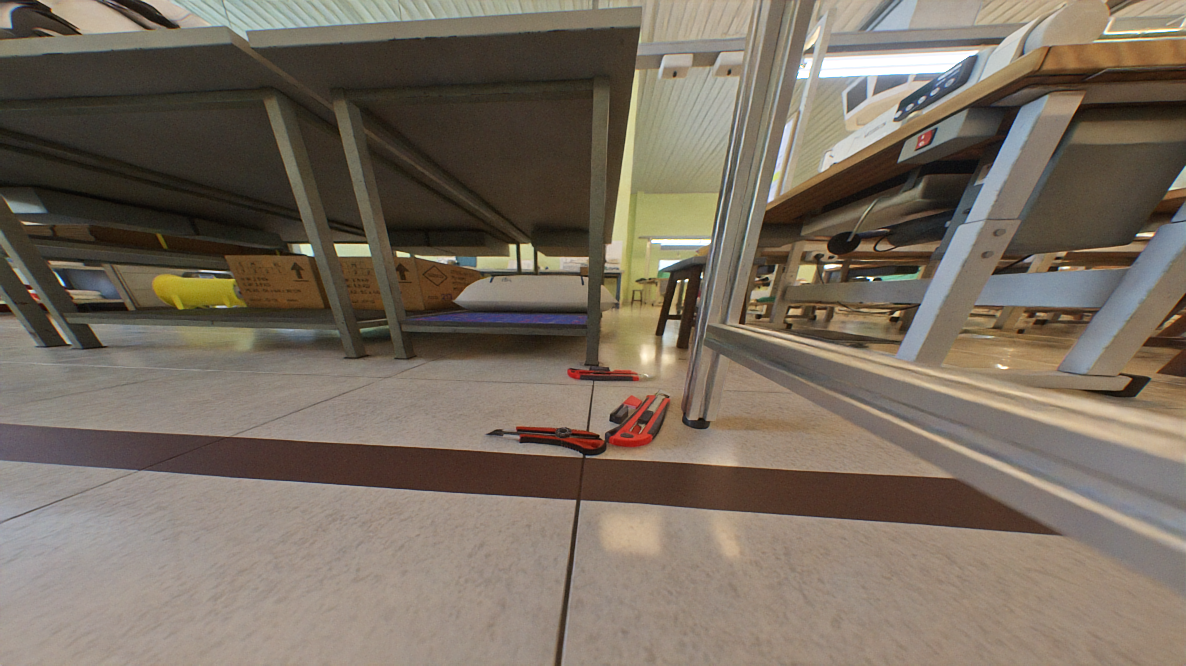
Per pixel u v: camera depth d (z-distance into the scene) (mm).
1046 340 1134
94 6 504
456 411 422
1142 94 393
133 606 157
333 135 667
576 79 504
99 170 902
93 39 455
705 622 153
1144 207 465
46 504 230
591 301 647
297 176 588
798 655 139
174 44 448
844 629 151
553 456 308
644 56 1469
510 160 815
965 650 142
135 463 285
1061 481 73
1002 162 432
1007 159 427
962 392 91
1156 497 58
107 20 511
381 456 303
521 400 469
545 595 165
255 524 213
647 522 220
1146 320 480
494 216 1407
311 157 815
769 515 229
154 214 1319
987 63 539
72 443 320
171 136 714
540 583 172
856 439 355
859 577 179
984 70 543
